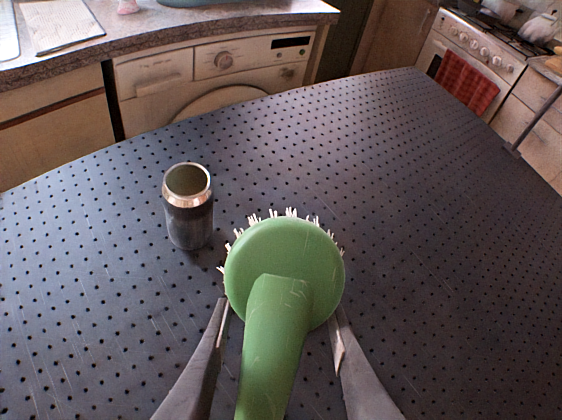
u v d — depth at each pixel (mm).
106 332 377
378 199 594
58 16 616
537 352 447
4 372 311
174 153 579
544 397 401
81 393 321
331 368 402
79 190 497
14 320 350
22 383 309
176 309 416
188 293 432
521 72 1221
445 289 501
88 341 363
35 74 513
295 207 551
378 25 1813
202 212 403
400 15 1649
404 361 419
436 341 443
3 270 386
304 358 405
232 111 676
